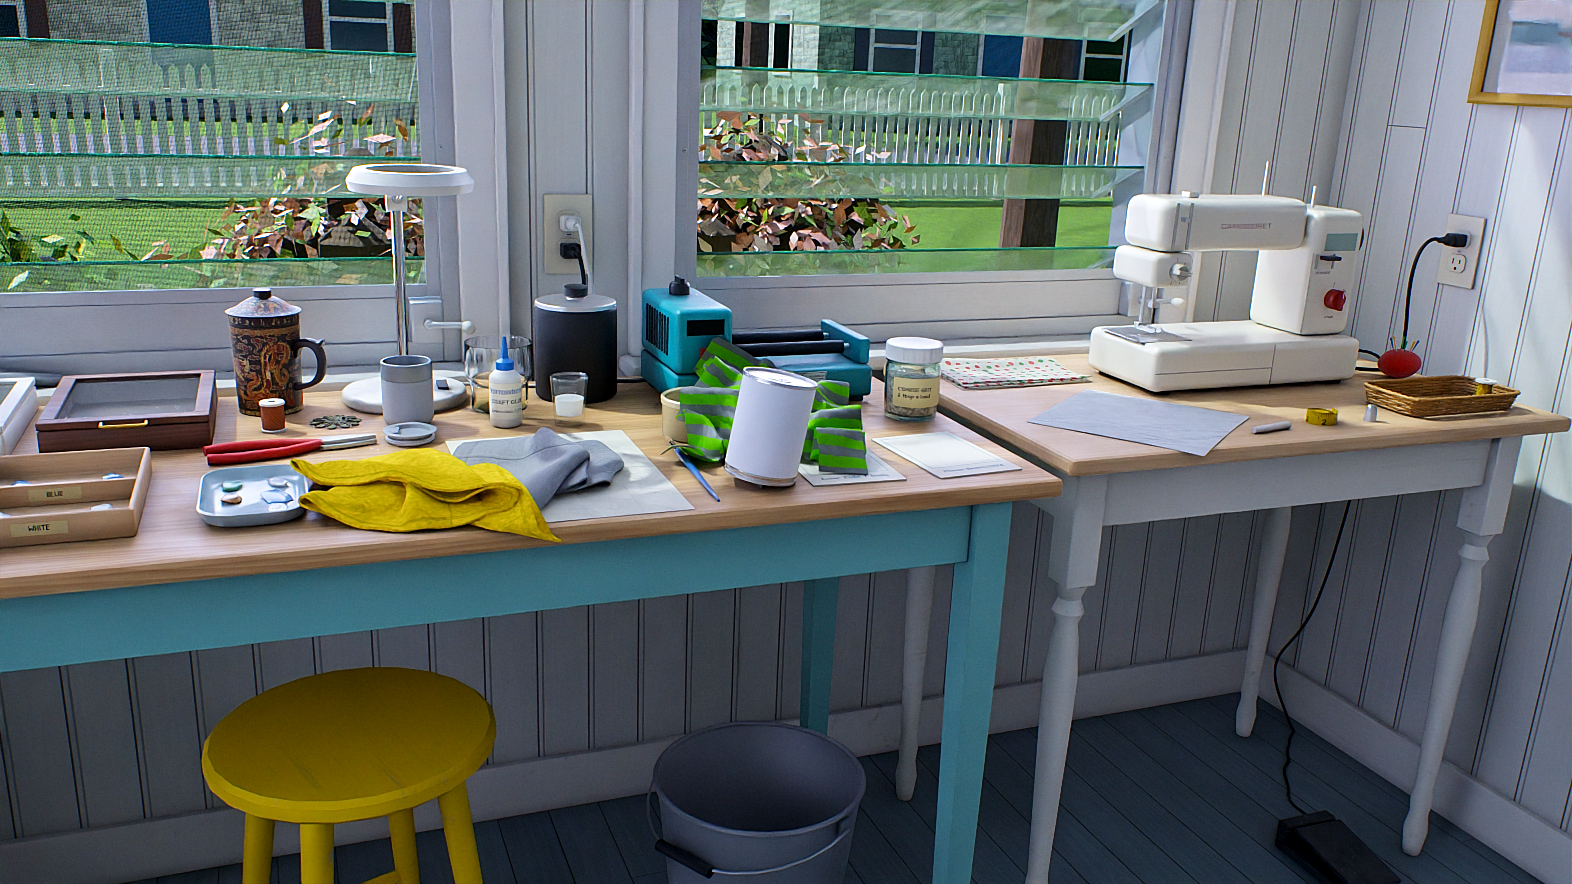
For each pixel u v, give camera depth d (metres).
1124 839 2.059
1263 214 1.852
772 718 2.202
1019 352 2.071
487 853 1.955
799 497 1.344
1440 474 1.822
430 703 1.476
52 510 1.206
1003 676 2.362
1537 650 1.991
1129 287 2.199
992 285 2.126
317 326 1.755
